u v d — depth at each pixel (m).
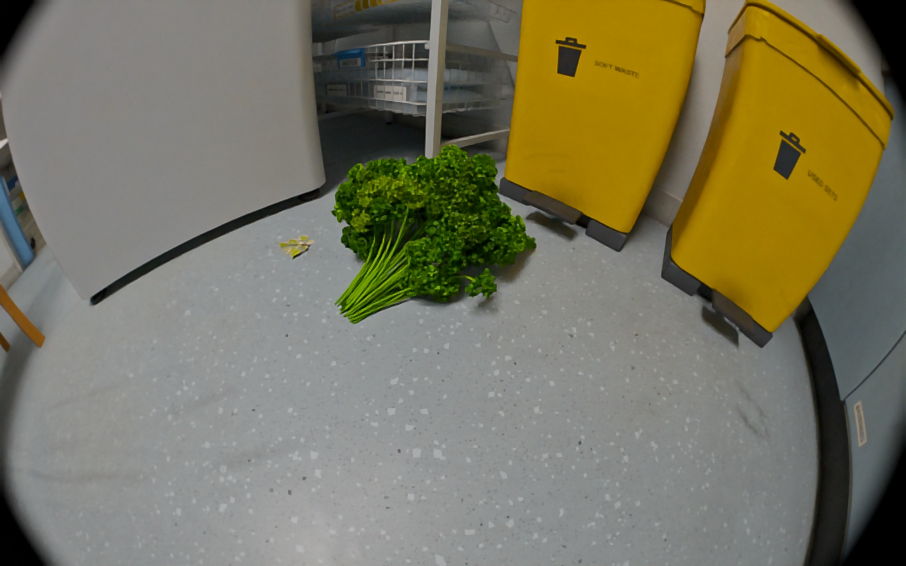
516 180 0.627
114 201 0.277
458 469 0.241
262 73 0.372
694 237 0.394
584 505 0.204
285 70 0.398
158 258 0.439
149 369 0.256
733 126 0.251
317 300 0.395
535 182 0.595
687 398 0.285
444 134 1.087
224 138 0.398
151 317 0.324
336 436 0.256
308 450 0.239
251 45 0.321
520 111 0.523
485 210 0.411
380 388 0.304
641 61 0.303
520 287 0.442
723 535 0.120
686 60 0.250
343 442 0.252
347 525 0.187
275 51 0.359
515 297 0.425
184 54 0.243
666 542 0.147
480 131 0.969
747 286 0.332
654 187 0.647
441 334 0.367
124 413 0.192
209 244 0.483
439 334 0.367
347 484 0.219
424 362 0.334
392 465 0.240
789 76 0.112
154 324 0.315
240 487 0.189
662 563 0.128
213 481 0.183
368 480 0.225
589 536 0.176
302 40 0.380
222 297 0.380
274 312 0.371
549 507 0.207
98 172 0.223
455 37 0.808
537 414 0.288
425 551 0.175
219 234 0.511
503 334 0.372
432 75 0.496
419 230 0.424
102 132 0.195
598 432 0.266
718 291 0.372
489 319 0.390
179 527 0.125
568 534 0.182
